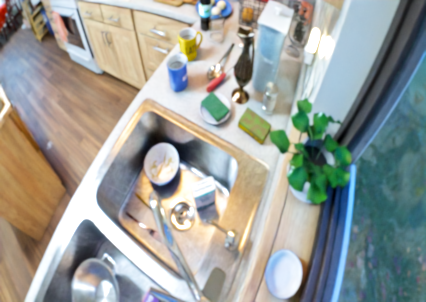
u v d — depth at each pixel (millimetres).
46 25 2868
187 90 830
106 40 1685
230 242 505
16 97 2148
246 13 1037
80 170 1656
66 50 2327
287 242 371
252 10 1059
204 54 937
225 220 596
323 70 401
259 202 619
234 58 928
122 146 709
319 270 303
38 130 1858
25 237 1290
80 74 2264
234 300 446
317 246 323
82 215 579
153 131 858
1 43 3239
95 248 684
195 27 1046
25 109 2022
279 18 664
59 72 2319
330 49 369
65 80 2230
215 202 798
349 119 373
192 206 811
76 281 554
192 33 885
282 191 421
